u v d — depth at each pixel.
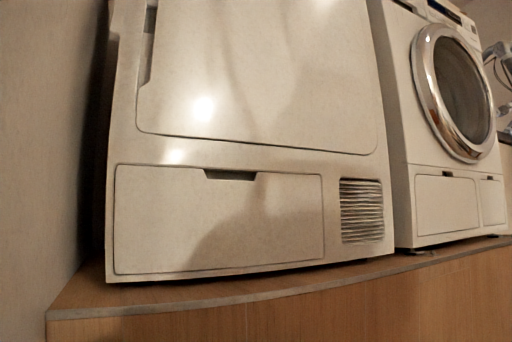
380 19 0.745
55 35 0.284
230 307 0.384
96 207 0.972
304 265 0.538
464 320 0.621
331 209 0.582
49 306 0.313
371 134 0.659
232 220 0.490
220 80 0.511
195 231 0.461
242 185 0.506
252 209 0.508
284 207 0.536
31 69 0.222
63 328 0.294
